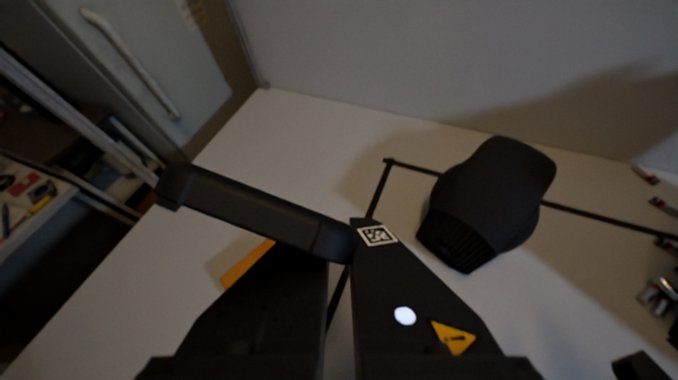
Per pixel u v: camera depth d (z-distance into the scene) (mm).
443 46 502
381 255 92
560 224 479
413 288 77
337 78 668
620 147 524
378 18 508
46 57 678
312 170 597
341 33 564
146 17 657
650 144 497
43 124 764
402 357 50
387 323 65
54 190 730
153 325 436
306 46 626
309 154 625
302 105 732
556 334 385
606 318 391
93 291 477
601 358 365
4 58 295
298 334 62
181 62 779
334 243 87
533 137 583
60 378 402
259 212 86
